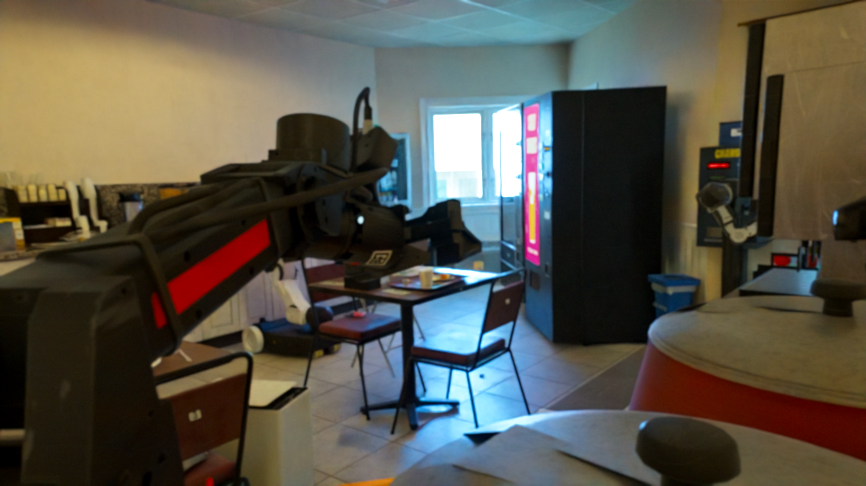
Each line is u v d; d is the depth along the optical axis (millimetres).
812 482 311
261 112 5709
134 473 243
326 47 6254
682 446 268
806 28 1630
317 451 3082
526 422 385
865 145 1351
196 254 313
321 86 6227
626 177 4457
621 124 4402
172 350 298
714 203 2915
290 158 504
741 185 1752
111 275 260
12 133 4313
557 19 5762
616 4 5346
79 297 226
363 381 3430
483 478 315
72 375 222
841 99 1365
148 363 249
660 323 643
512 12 5408
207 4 4981
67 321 223
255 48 5637
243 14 5280
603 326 4585
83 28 4600
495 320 2988
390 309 5968
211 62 5323
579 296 4535
